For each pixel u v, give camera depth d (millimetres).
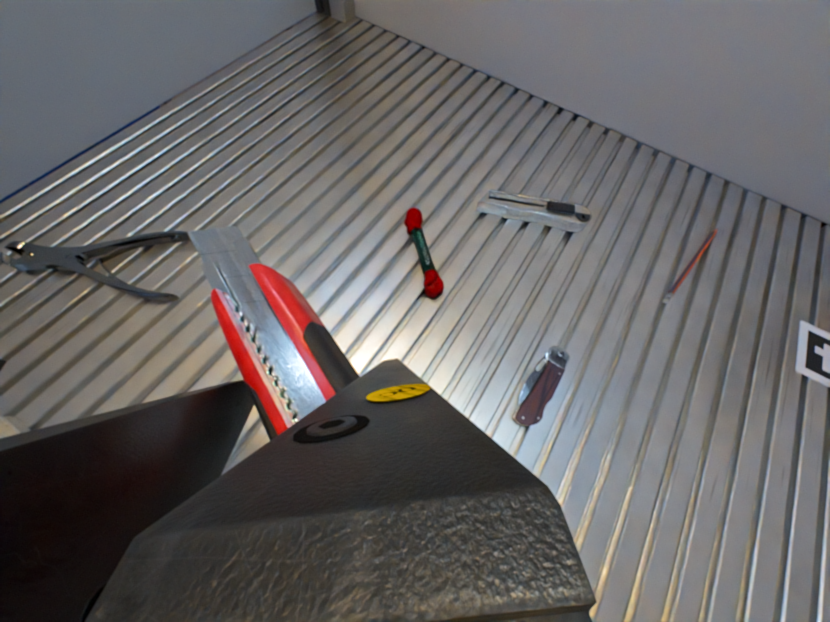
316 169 502
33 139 439
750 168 519
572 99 582
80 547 57
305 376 104
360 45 645
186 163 490
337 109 562
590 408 376
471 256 453
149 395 352
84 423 63
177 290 404
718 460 361
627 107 546
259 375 101
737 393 394
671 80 490
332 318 402
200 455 86
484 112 583
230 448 98
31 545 51
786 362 415
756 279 467
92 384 353
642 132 562
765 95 449
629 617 303
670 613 304
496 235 472
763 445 380
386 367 85
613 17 472
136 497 68
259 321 111
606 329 419
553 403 375
